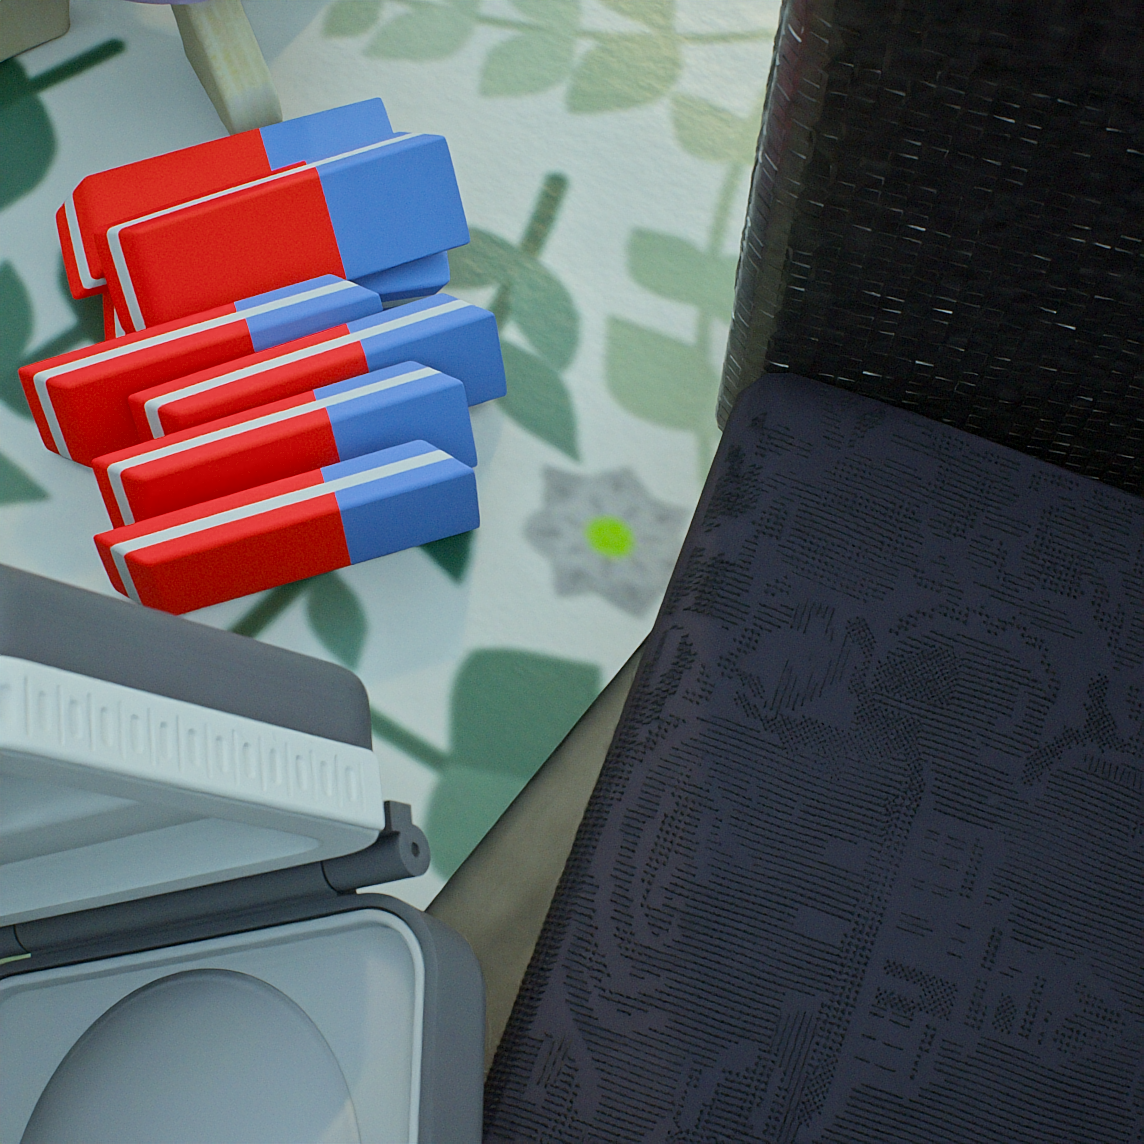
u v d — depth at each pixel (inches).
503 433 15.62
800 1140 12.33
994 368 13.70
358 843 11.87
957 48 11.23
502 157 16.56
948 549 13.78
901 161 12.12
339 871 12.22
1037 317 13.11
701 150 16.56
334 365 14.91
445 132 16.67
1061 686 13.50
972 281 12.93
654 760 13.11
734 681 13.34
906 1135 12.38
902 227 12.65
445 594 15.13
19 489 15.52
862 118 11.89
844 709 13.32
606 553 15.23
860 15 11.20
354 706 11.73
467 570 15.20
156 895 12.81
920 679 13.44
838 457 13.95
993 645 13.55
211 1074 12.09
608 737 14.81
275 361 14.95
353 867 12.17
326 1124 11.81
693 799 13.04
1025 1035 12.66
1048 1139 12.43
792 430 13.99
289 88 16.88
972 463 14.02
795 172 12.47
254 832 12.15
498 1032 14.01
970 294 13.05
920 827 13.08
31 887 12.90
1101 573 13.81
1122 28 10.84
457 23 17.10
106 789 10.34
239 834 12.20
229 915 12.67
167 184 15.77
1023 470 14.04
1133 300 12.74
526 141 16.62
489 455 15.55
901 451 14.00
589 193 16.42
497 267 16.17
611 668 14.88
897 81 11.57
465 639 14.99
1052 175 11.92
